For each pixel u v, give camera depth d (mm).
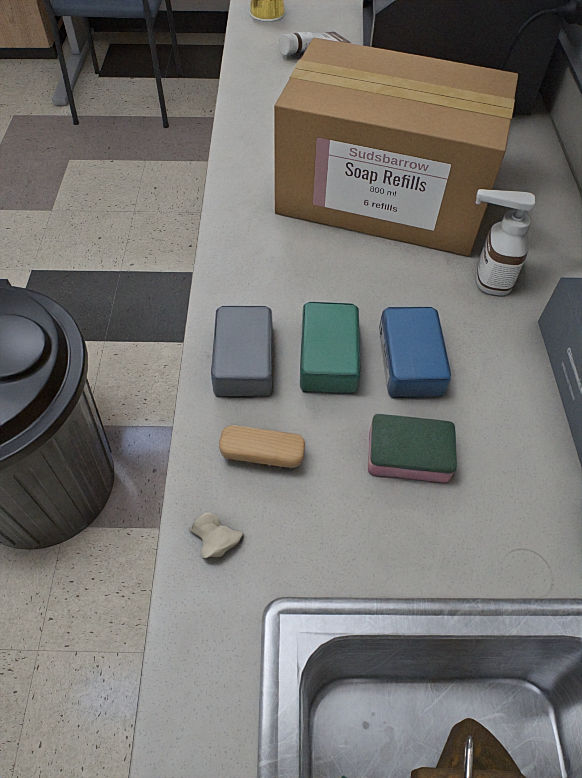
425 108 806
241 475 705
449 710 708
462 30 994
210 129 2583
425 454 688
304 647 600
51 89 2735
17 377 1169
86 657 1426
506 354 809
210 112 2652
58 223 2244
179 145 2517
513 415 757
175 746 552
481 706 710
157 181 2386
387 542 664
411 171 822
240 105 1116
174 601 625
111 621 1473
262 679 583
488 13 969
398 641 616
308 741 683
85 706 1369
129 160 2457
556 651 642
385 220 900
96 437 1468
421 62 871
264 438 693
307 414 752
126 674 1408
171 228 2239
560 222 957
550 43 1001
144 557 1562
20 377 1172
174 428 738
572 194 996
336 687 719
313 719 700
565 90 1058
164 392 1842
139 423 1781
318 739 689
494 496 696
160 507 1639
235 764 546
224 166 1016
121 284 2081
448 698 715
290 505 686
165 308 2026
